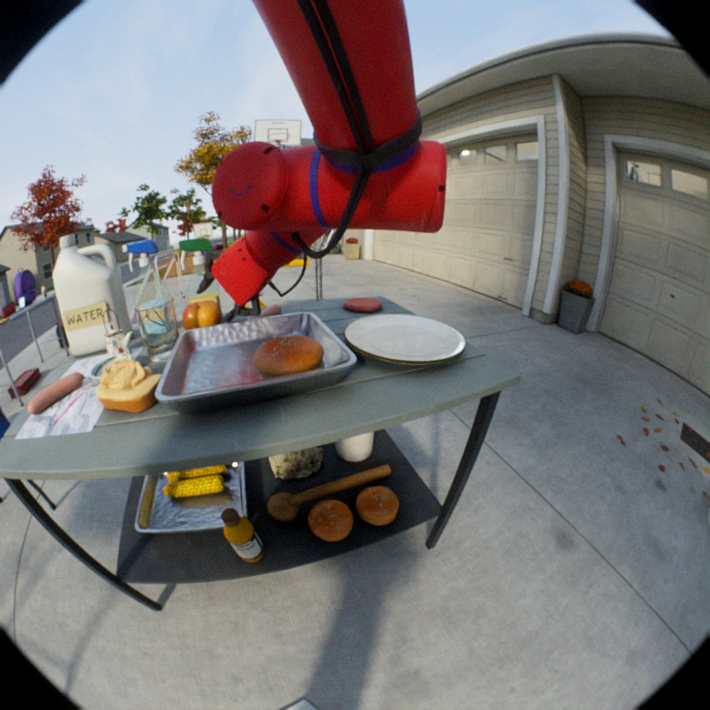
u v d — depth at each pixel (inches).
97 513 23.46
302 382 13.52
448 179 153.19
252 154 8.21
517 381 16.29
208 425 11.43
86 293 15.47
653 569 13.27
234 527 16.10
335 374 14.11
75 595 10.63
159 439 10.12
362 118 4.81
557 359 74.21
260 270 17.04
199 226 201.68
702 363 48.49
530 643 13.29
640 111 35.02
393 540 28.35
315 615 19.44
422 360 15.85
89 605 10.81
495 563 23.88
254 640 15.71
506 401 54.64
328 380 14.23
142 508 19.01
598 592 15.40
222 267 17.27
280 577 23.18
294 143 195.36
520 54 49.57
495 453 41.07
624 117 44.96
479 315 111.85
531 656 11.74
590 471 33.92
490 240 136.03
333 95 4.59
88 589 12.70
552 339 90.20
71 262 13.78
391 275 192.76
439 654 14.86
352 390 14.63
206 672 10.62
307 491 23.90
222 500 23.57
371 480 26.70
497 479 36.01
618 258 84.28
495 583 21.47
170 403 10.85
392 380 15.63
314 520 21.10
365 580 23.56
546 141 76.17
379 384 15.22
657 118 28.98
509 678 10.16
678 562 10.90
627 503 25.60
